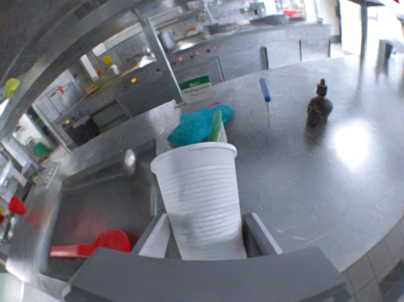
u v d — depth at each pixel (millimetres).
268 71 552
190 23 3356
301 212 202
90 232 288
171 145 409
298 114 342
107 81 1716
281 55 1556
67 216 346
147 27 365
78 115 1602
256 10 2985
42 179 512
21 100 286
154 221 98
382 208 136
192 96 520
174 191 99
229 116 405
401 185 131
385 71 343
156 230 87
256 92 464
